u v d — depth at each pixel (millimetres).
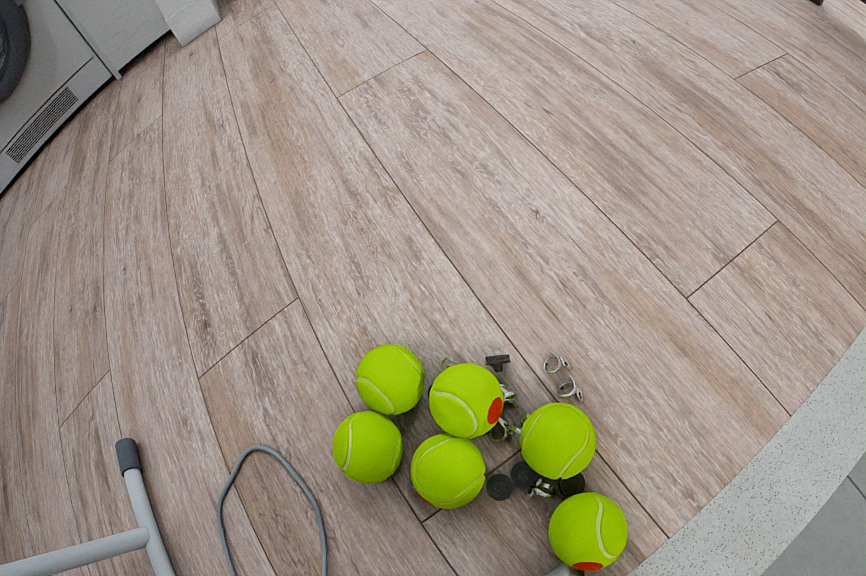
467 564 350
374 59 636
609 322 445
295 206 509
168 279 467
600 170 525
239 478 370
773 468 380
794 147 552
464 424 343
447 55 630
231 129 585
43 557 191
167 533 334
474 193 511
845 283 465
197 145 576
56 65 557
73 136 661
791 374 421
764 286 462
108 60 678
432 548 355
